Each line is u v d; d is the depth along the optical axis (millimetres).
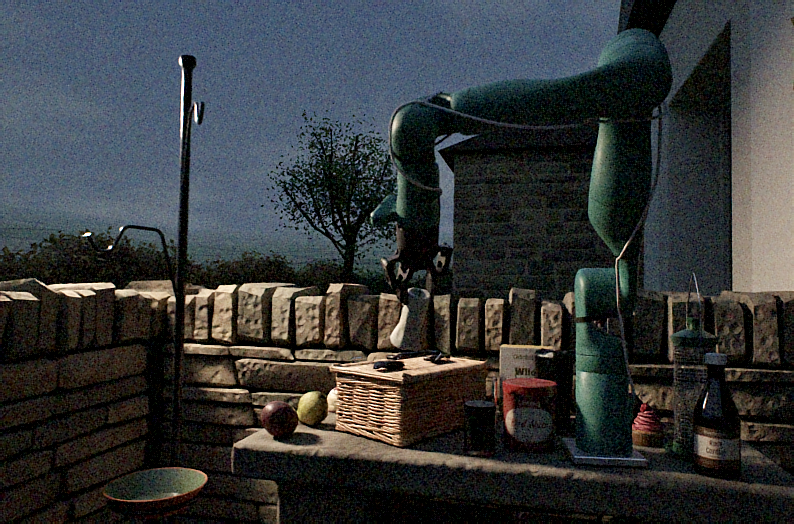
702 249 2629
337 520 1083
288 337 1578
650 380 1362
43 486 1293
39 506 1286
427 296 1037
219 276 8636
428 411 1117
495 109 796
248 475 1056
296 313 1584
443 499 1453
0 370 1189
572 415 1396
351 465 1010
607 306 993
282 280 10440
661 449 1075
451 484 967
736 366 1334
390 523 1257
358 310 1547
